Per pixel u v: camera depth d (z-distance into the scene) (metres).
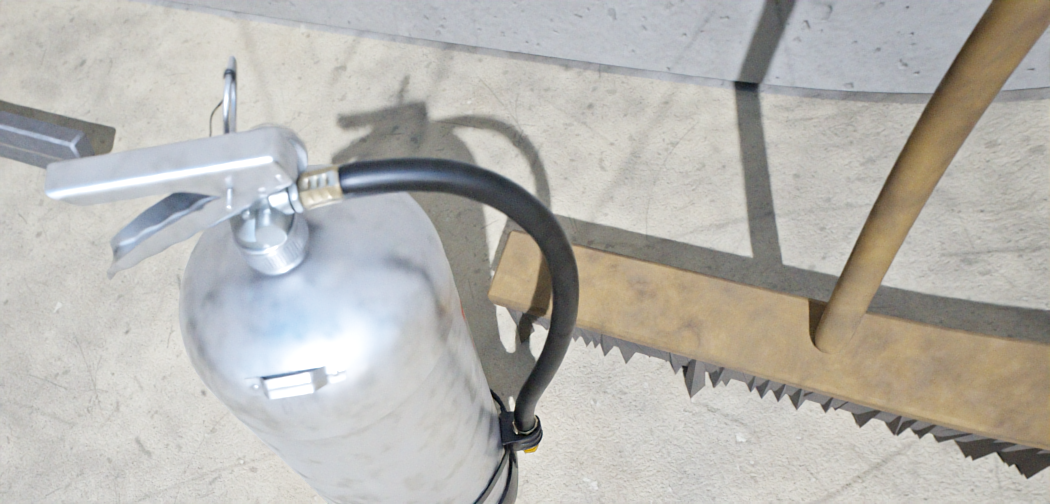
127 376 0.991
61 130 1.071
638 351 0.786
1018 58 0.451
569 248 0.461
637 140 0.894
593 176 0.895
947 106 0.470
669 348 0.702
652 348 0.746
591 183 0.892
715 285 0.683
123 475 0.943
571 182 0.900
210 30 1.160
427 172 0.398
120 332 1.018
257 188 0.393
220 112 1.098
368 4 1.010
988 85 0.460
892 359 0.630
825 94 0.847
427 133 0.983
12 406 1.028
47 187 0.394
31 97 1.225
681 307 0.694
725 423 0.762
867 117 0.825
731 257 0.816
